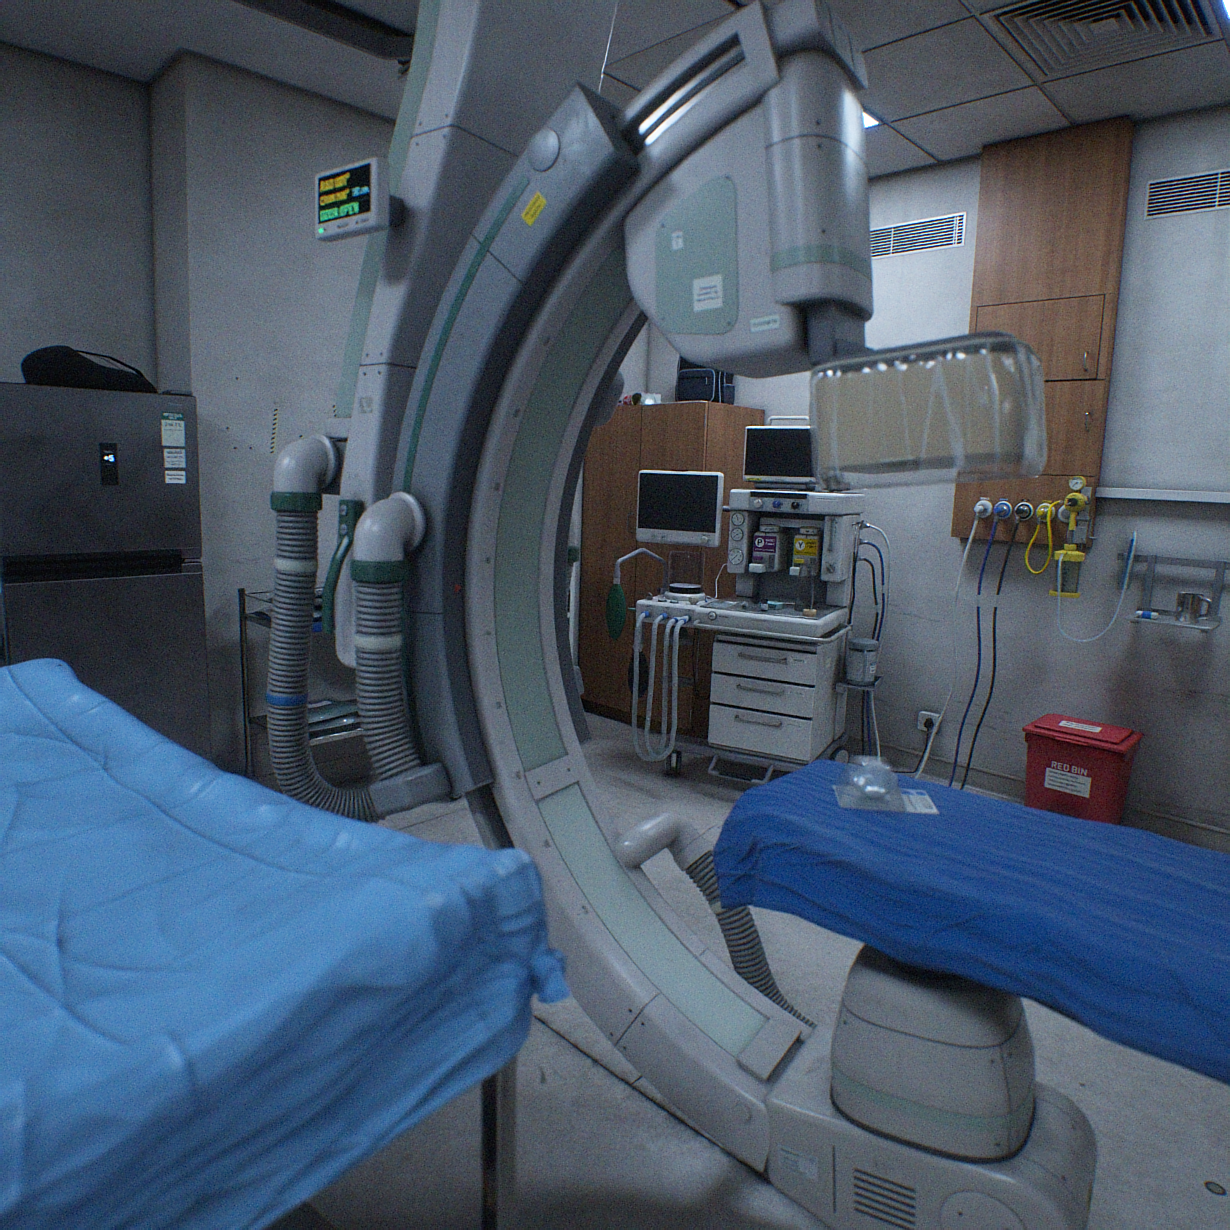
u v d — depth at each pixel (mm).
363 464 1745
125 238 3218
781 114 1227
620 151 1316
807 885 1295
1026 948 1036
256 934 855
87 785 1320
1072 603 3581
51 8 2614
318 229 1554
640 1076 1973
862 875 1221
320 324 3435
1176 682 3328
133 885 1025
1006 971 1057
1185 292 3174
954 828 1306
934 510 3974
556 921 1660
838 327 1284
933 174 3814
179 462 2887
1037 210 3430
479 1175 1666
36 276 3024
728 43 1262
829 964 2466
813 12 1187
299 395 3415
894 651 4186
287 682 1837
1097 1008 973
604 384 1817
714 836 3348
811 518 3878
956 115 3273
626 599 4727
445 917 801
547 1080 1949
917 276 3918
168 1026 692
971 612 3896
